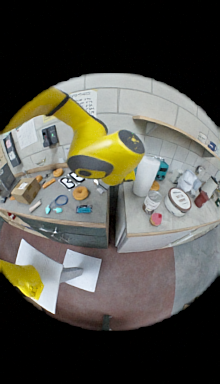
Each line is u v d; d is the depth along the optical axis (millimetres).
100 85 197
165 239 545
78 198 482
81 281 805
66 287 712
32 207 428
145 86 173
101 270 940
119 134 137
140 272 912
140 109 353
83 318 364
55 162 700
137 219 438
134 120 433
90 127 161
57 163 695
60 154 634
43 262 275
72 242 875
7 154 401
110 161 173
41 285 186
